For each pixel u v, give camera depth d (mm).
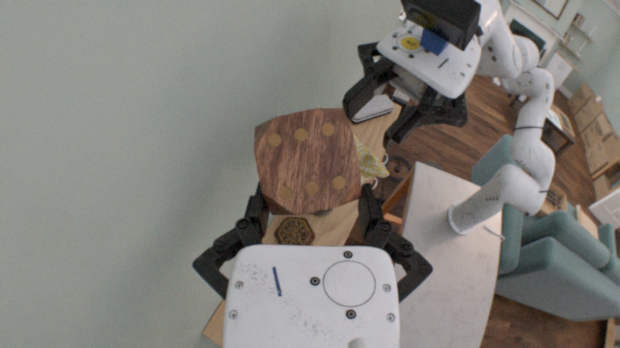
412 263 135
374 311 99
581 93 1783
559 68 1990
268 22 216
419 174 735
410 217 662
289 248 134
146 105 137
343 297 105
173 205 210
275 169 171
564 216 501
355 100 200
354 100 199
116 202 140
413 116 184
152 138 155
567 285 446
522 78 366
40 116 62
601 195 1155
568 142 1299
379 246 140
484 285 524
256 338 89
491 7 171
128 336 180
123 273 163
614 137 979
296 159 170
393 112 725
